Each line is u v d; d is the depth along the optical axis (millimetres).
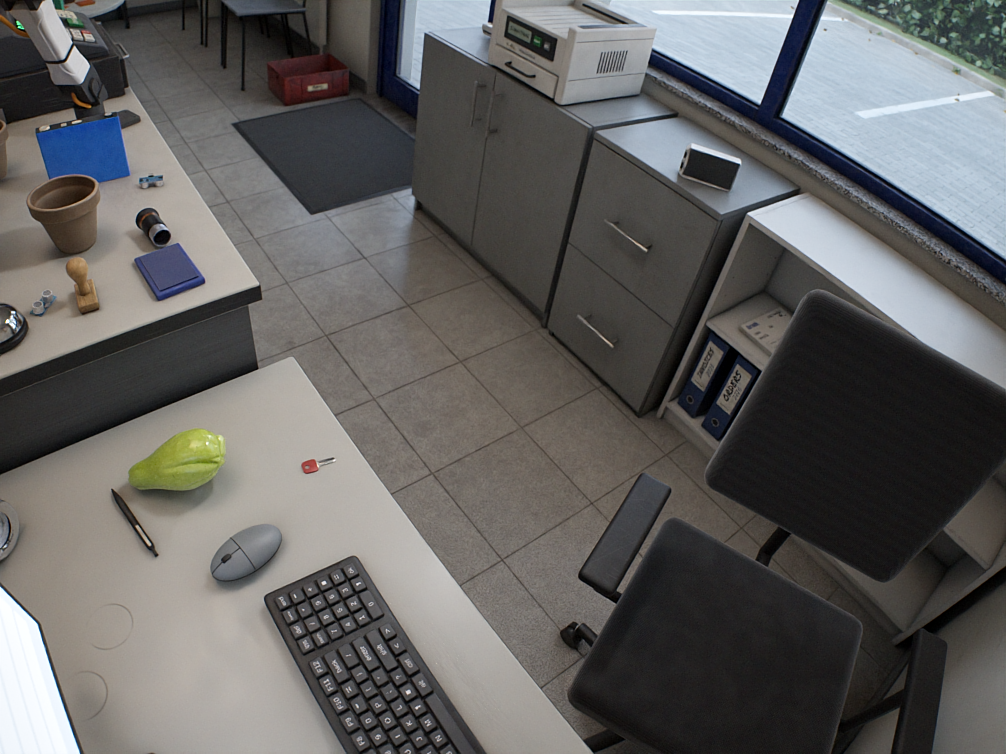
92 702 647
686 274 1727
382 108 3510
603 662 1041
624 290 1942
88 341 807
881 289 1453
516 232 2257
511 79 1985
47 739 446
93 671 671
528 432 2027
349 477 931
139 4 4268
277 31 4282
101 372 858
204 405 976
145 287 897
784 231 1559
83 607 721
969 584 1411
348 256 2506
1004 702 866
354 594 793
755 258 1776
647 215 1756
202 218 1034
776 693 1033
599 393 2192
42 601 714
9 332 761
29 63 1157
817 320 955
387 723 681
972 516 1462
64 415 857
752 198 1656
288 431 970
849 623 1147
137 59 3700
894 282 1490
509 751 700
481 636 796
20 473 830
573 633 1536
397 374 2112
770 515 1170
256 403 997
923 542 1027
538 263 2225
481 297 2448
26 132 1177
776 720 998
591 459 1990
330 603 772
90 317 838
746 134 1881
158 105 3252
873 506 1047
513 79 1992
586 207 1935
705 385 1956
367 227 2661
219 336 966
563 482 1914
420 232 2689
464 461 1913
